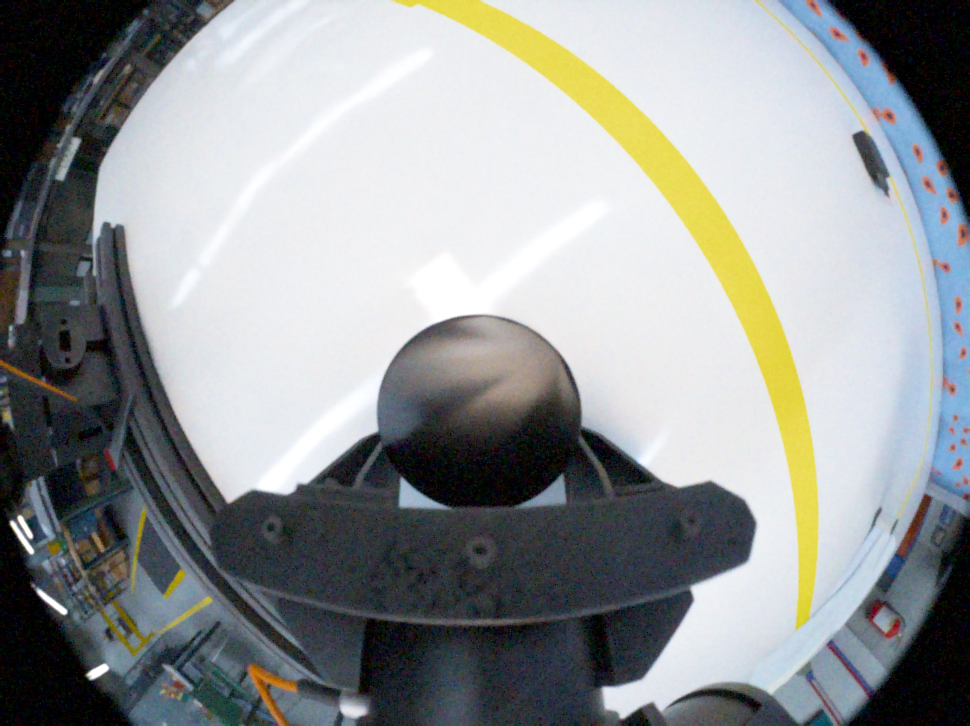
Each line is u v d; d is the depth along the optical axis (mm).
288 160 118
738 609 149
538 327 126
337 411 133
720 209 115
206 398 136
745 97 100
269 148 116
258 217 122
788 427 128
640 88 107
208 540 116
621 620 54
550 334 127
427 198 120
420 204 121
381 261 124
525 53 106
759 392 127
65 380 52
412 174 119
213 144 114
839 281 114
